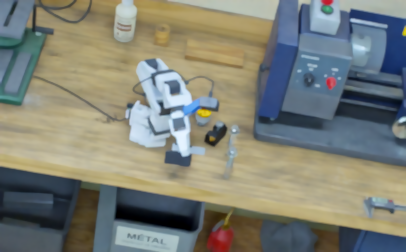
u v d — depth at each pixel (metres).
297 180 2.270
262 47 2.651
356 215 2.213
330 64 2.202
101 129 2.294
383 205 2.234
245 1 2.603
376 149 2.397
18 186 2.973
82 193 3.034
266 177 2.260
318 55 2.187
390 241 2.309
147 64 2.209
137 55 2.534
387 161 2.358
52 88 2.378
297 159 2.326
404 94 2.355
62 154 2.209
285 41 2.192
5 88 2.300
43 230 2.689
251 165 2.283
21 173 2.933
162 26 2.570
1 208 2.927
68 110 2.326
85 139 2.259
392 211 2.231
